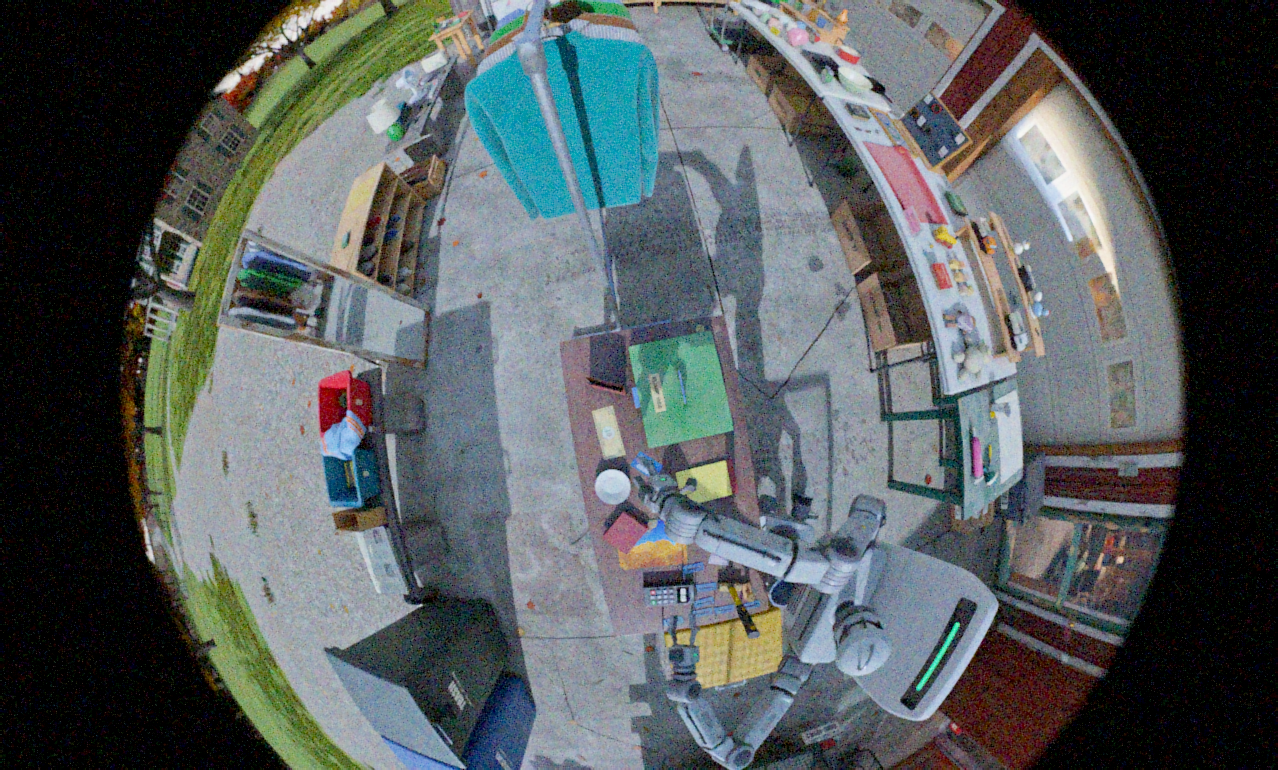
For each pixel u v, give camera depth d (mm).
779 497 1728
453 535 1692
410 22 2805
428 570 1660
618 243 1878
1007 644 1028
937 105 873
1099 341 671
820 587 530
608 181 926
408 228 1863
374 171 1309
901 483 1600
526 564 1683
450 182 1953
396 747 553
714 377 939
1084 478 782
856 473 1739
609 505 987
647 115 665
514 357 1805
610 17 486
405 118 1560
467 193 1935
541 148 719
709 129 1993
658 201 1911
